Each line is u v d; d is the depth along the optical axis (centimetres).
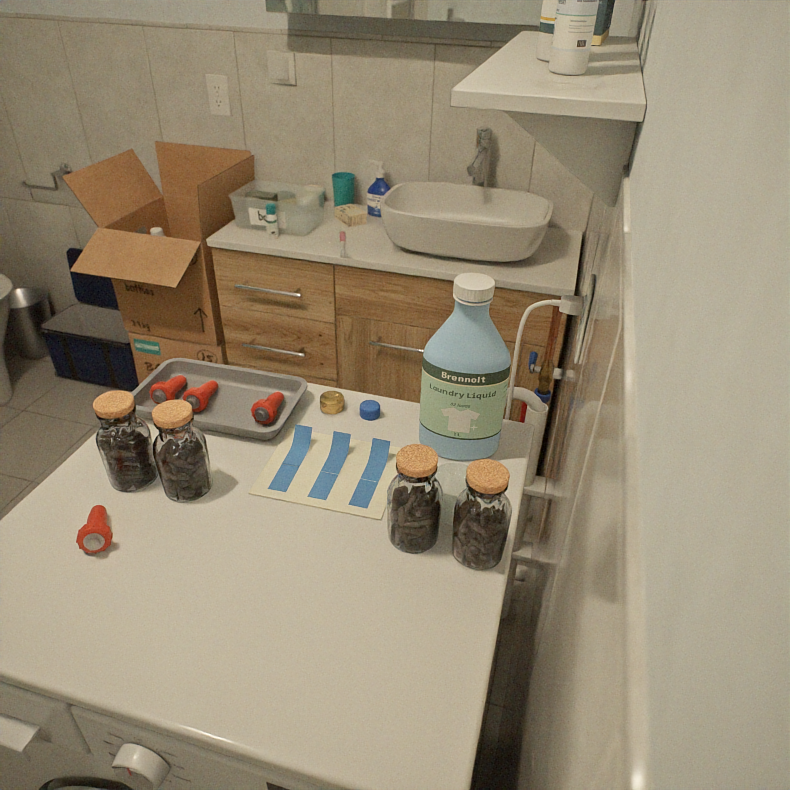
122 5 193.0
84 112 215.6
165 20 191.9
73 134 221.4
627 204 63.3
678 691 18.1
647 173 52.4
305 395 99.6
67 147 224.9
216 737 56.7
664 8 66.0
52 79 212.3
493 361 78.8
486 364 78.6
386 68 181.3
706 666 16.2
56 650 63.2
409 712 58.8
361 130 192.8
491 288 75.0
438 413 83.9
